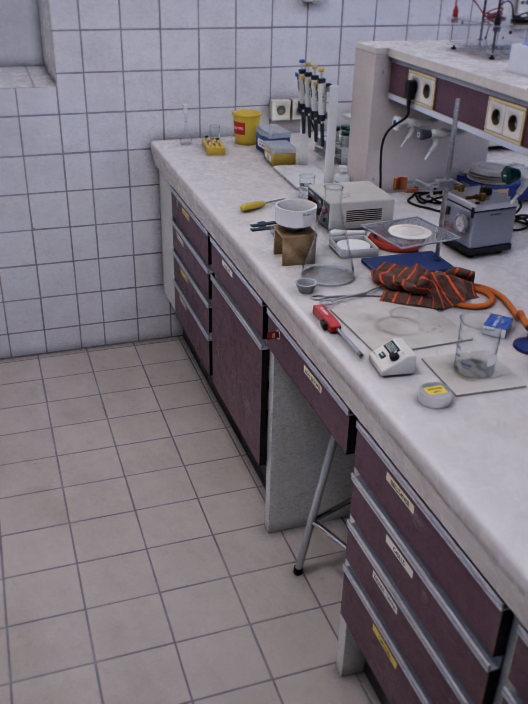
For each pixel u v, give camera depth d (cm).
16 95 296.1
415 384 152.9
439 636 141.0
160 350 352.3
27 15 330.3
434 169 264.6
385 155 256.3
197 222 270.4
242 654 206.6
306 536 225.2
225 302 250.7
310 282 191.3
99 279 339.8
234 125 314.1
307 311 180.8
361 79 250.8
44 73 322.9
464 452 133.4
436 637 142.2
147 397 317.2
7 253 321.9
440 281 185.8
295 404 228.1
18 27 331.3
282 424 229.9
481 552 119.6
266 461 239.4
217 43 311.0
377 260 206.3
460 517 123.3
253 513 256.2
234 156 300.0
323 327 171.6
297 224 199.4
